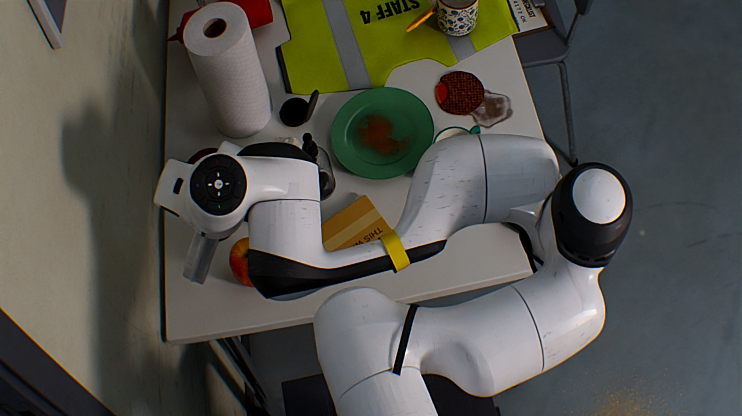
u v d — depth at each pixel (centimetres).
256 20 162.6
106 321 106.7
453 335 88.2
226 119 148.7
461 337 88.0
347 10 169.6
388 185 144.6
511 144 100.5
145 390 117.3
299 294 96.8
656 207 219.6
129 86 139.1
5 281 77.4
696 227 214.7
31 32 95.6
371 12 168.6
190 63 165.4
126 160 130.6
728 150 227.9
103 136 120.2
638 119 237.1
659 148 230.6
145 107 148.1
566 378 194.6
